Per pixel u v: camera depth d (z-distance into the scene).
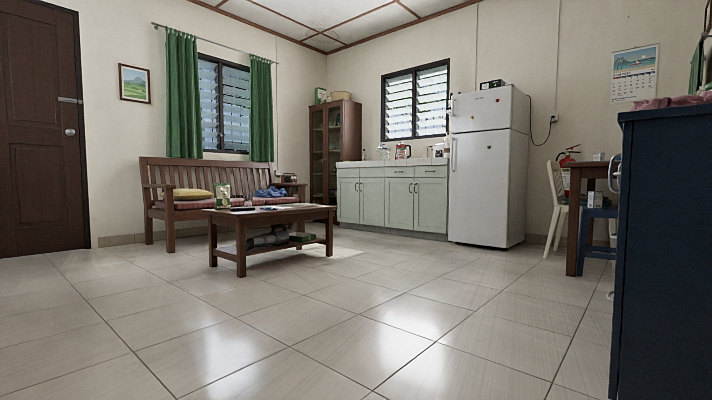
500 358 1.181
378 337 1.337
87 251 2.921
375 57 4.511
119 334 1.357
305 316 1.542
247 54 4.116
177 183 3.570
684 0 2.557
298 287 1.956
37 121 2.733
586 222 2.173
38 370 1.100
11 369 1.105
